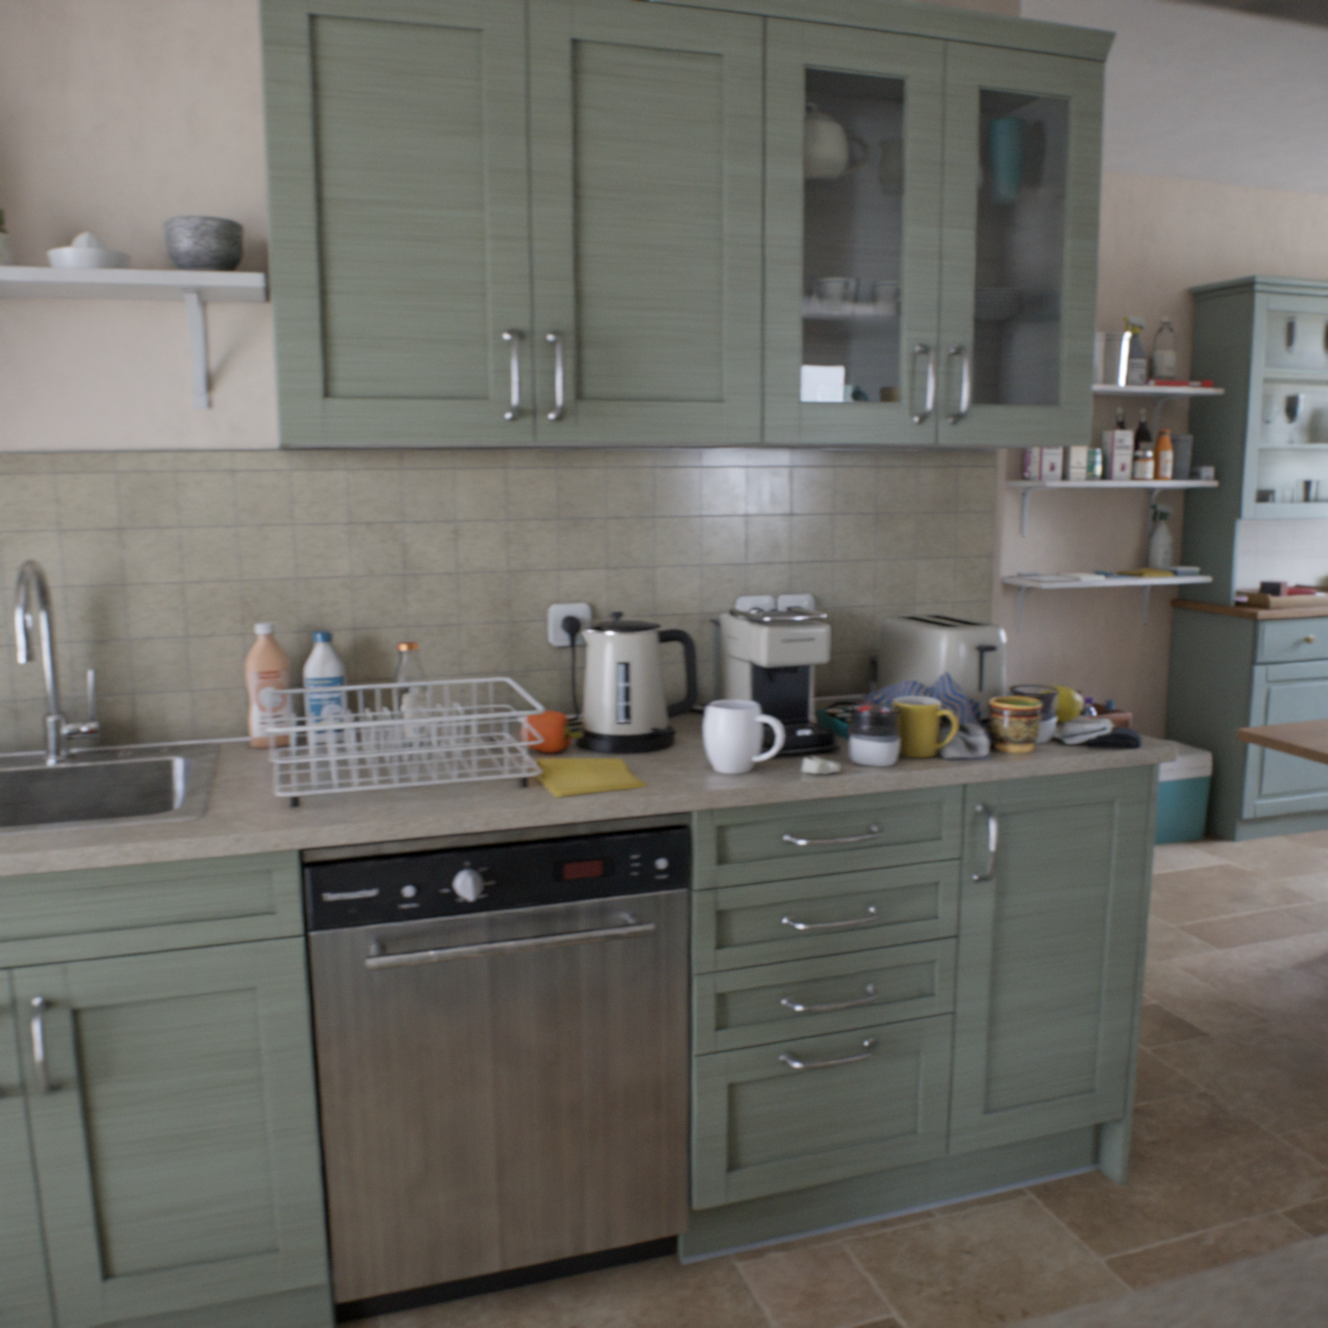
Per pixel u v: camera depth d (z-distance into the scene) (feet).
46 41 6.306
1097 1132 7.683
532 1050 6.121
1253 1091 8.669
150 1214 5.639
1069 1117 7.309
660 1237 6.547
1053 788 6.861
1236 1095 8.620
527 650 7.670
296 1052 5.713
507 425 6.356
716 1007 6.425
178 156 6.607
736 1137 6.599
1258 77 10.542
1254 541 15.559
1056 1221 7.202
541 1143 6.222
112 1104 5.502
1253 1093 8.641
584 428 6.489
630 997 6.247
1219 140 12.647
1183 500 15.161
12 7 6.228
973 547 8.580
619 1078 6.304
